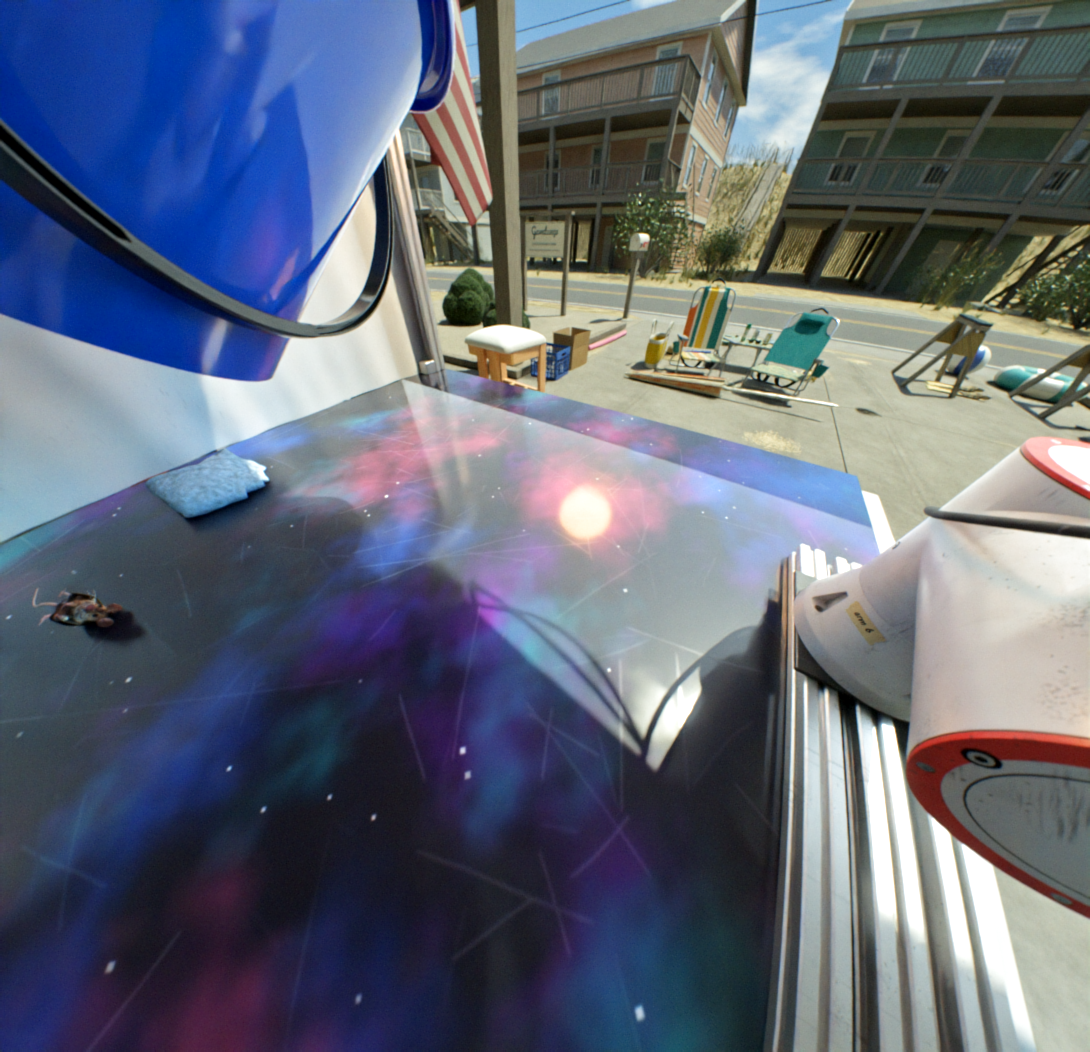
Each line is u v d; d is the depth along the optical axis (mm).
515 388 870
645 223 10896
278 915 182
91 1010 144
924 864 192
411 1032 152
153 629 323
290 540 428
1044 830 98
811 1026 139
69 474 450
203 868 194
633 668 306
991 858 117
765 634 334
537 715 275
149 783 226
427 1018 156
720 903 191
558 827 220
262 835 210
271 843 207
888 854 189
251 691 282
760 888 196
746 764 248
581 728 267
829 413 2648
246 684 286
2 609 331
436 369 971
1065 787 88
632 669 306
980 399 3065
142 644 310
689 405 2697
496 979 168
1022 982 530
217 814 216
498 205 2320
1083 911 99
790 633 328
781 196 24015
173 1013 148
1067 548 129
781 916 181
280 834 211
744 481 549
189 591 362
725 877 200
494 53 1764
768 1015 155
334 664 304
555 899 193
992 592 136
